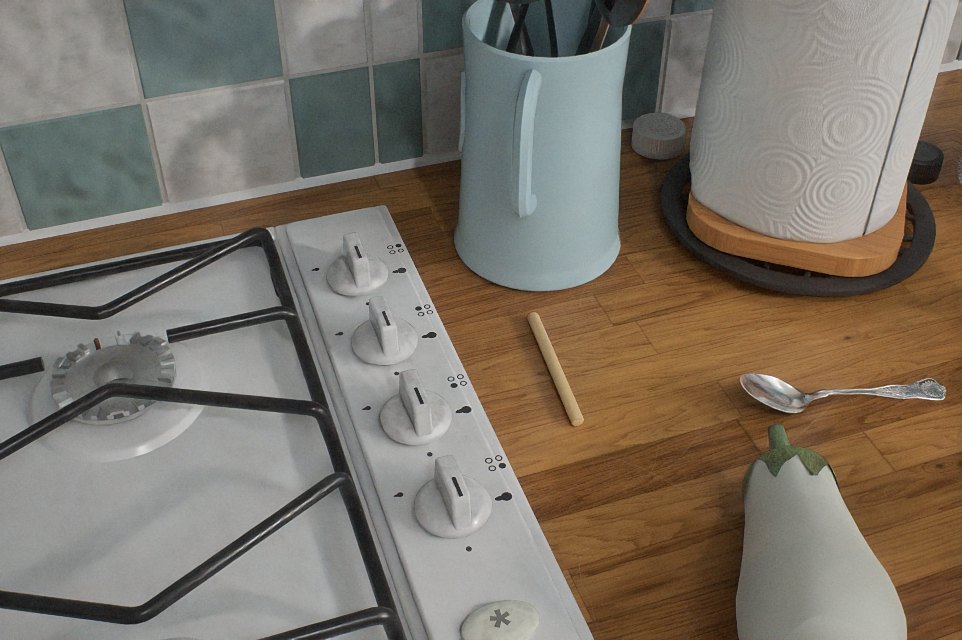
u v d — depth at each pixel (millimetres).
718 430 648
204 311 715
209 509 590
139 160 783
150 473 609
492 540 565
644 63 877
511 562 554
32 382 664
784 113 676
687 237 764
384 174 853
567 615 531
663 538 588
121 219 805
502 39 724
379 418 630
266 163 820
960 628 545
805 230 723
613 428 649
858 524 595
